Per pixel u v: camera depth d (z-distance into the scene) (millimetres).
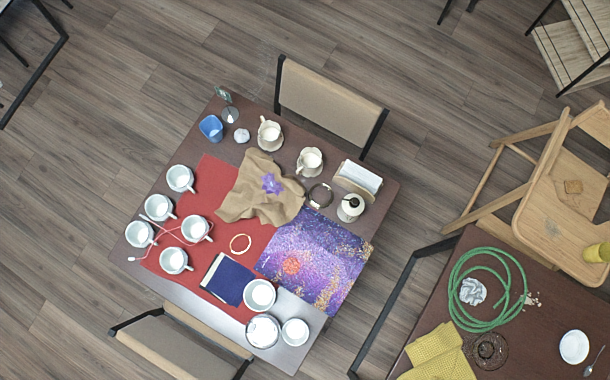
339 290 1388
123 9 2516
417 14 2488
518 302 1358
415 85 2375
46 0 2550
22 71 2427
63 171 2272
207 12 2499
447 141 2295
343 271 1402
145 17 2498
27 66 2425
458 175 2249
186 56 2429
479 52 2426
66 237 2185
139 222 1362
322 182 1475
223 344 1626
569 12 2055
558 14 2498
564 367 1310
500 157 2271
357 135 1590
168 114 2345
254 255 1418
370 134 1576
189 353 1373
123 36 2469
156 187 1475
